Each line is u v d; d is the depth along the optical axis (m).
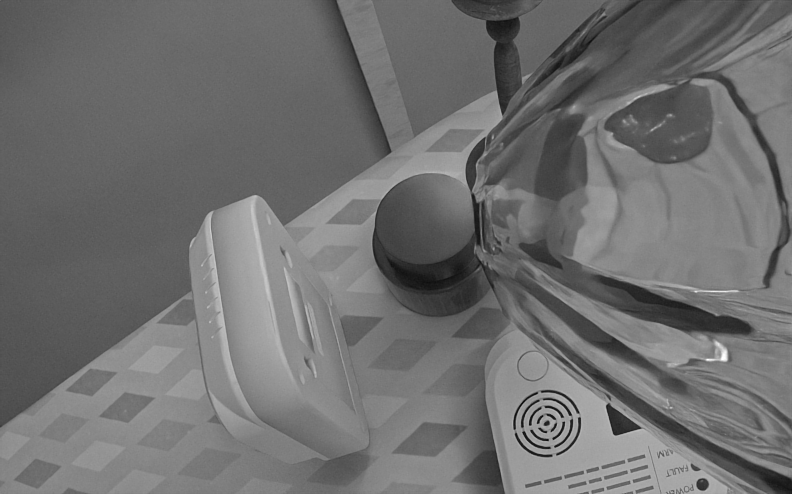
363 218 0.373
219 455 0.322
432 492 0.291
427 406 0.312
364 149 0.623
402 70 0.550
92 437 0.342
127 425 0.341
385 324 0.338
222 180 0.600
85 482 0.329
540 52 0.579
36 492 0.332
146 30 0.441
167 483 0.320
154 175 0.567
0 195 0.524
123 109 0.494
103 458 0.334
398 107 0.564
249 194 0.629
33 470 0.339
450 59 0.555
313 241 0.373
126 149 0.530
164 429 0.335
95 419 0.347
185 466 0.323
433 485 0.293
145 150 0.538
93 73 0.456
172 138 0.537
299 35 0.488
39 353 0.762
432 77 0.568
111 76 0.464
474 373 0.315
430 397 0.314
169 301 0.748
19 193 0.530
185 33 0.454
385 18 0.498
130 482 0.324
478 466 0.292
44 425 0.352
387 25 0.504
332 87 0.544
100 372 0.362
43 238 0.589
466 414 0.306
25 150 0.494
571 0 0.534
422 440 0.304
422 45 0.533
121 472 0.328
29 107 0.460
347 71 0.534
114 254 0.643
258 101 0.532
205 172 0.584
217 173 0.590
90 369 0.364
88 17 0.416
